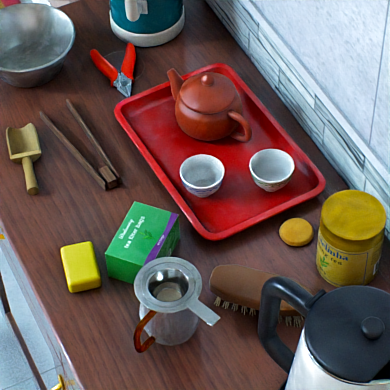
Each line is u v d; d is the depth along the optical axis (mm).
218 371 1400
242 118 1591
